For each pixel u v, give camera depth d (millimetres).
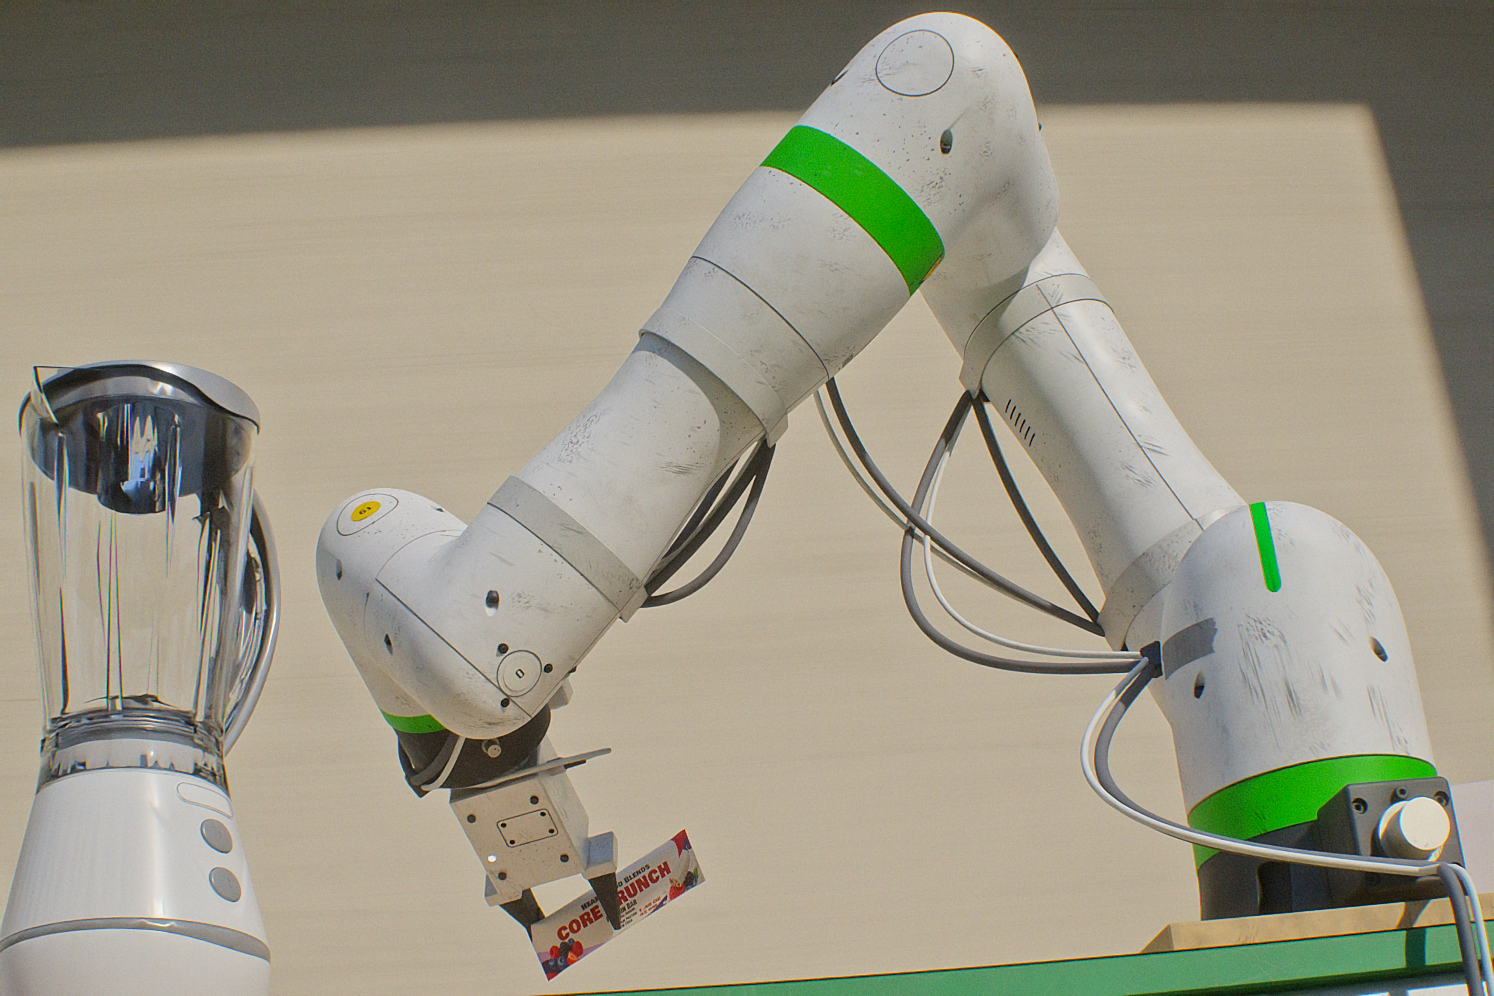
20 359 2139
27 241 2197
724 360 1320
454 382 2157
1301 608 1137
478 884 1947
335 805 1969
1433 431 2203
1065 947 1954
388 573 1356
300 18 2333
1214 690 1147
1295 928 988
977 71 1339
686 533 1419
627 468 1315
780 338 1324
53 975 995
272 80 2297
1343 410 2206
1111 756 2034
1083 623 1434
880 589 2091
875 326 1359
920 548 2112
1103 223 2282
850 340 1349
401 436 2128
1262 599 1144
